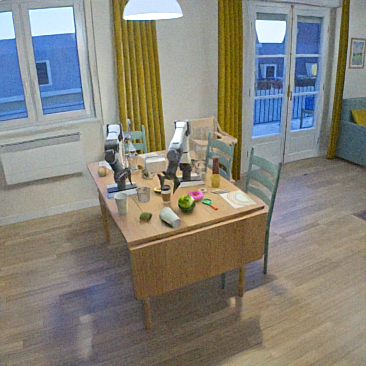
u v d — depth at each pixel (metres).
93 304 2.219
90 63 3.082
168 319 2.079
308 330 1.921
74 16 2.909
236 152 3.915
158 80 3.244
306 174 4.228
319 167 4.442
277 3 3.661
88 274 2.527
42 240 2.995
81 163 3.311
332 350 1.761
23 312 2.136
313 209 3.353
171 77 3.474
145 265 1.679
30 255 2.772
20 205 3.282
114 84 3.252
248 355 1.788
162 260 1.718
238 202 1.966
